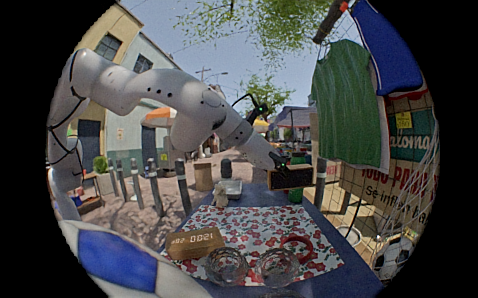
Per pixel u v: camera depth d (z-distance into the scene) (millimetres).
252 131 264
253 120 283
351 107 345
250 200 524
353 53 208
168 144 3829
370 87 204
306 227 282
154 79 93
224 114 154
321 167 1054
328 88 486
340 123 443
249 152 261
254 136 249
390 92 135
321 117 613
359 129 318
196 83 128
